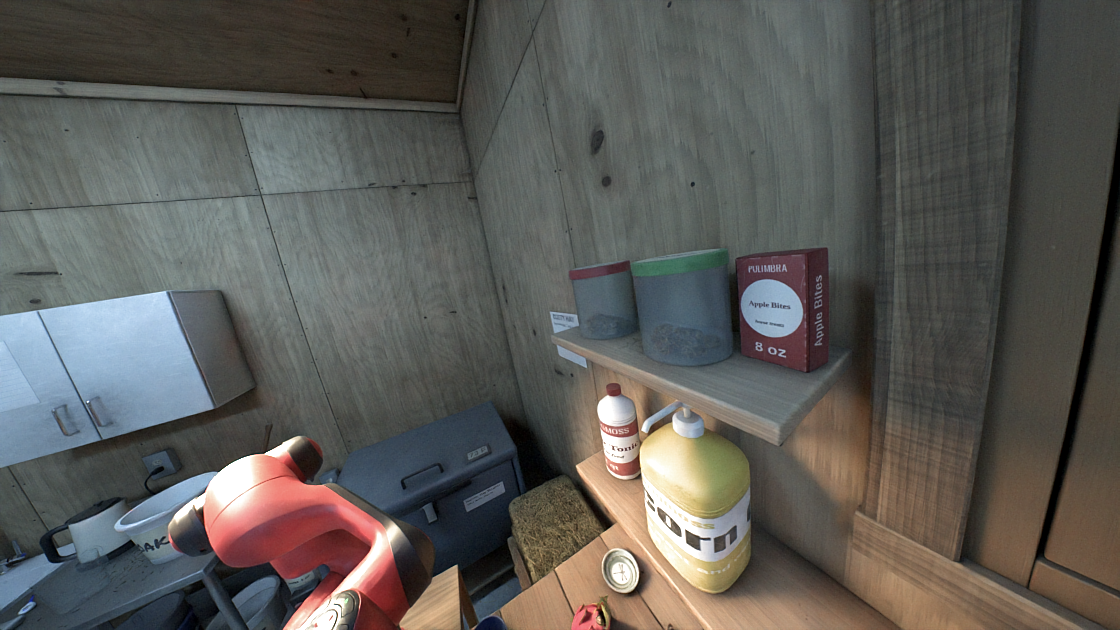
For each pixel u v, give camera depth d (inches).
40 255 36.14
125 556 34.52
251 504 13.09
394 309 60.62
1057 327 6.29
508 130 38.64
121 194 39.75
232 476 14.26
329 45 41.22
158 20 31.80
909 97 7.31
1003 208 6.39
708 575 12.72
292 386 52.21
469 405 69.95
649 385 12.15
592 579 23.15
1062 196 5.89
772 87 10.66
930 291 7.82
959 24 6.28
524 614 21.39
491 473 45.23
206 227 44.93
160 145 41.49
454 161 64.78
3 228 34.37
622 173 20.17
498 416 58.86
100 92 37.50
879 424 9.57
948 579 8.53
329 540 19.78
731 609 12.31
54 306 37.04
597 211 24.25
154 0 29.70
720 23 11.70
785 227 11.56
